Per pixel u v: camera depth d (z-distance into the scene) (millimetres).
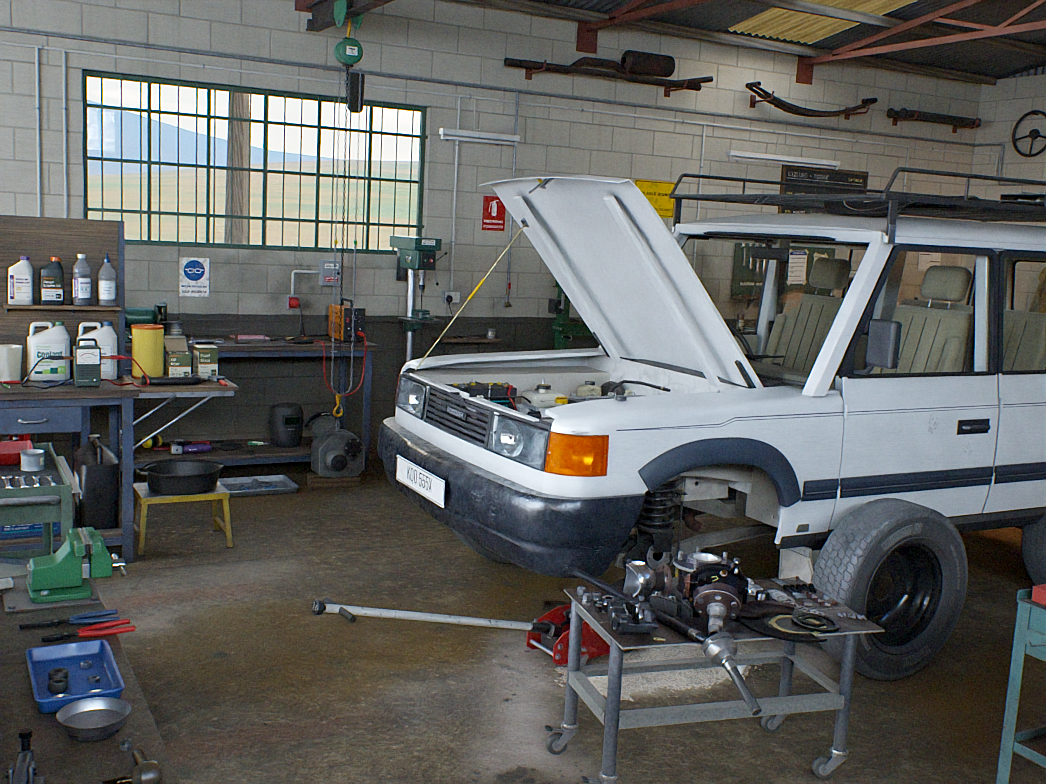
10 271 5351
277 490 6972
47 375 5440
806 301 6135
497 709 4046
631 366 5583
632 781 3570
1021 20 8956
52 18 6864
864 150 10178
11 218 5389
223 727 3791
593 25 8499
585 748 3779
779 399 4461
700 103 9241
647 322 5185
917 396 4805
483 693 4177
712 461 4264
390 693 4133
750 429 4365
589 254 5128
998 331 5049
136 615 4784
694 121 9221
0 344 5454
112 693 1999
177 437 7635
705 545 4888
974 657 4825
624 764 3681
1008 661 4800
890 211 4657
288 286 7834
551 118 8605
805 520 4608
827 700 3571
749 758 3772
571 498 4031
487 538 4331
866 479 4697
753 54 9415
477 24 8192
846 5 8489
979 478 5039
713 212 9482
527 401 5277
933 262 10818
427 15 7999
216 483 5823
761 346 6421
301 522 6365
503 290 8648
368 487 7279
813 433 4526
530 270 8732
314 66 7633
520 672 4393
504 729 3889
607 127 8854
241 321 7719
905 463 4806
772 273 6319
